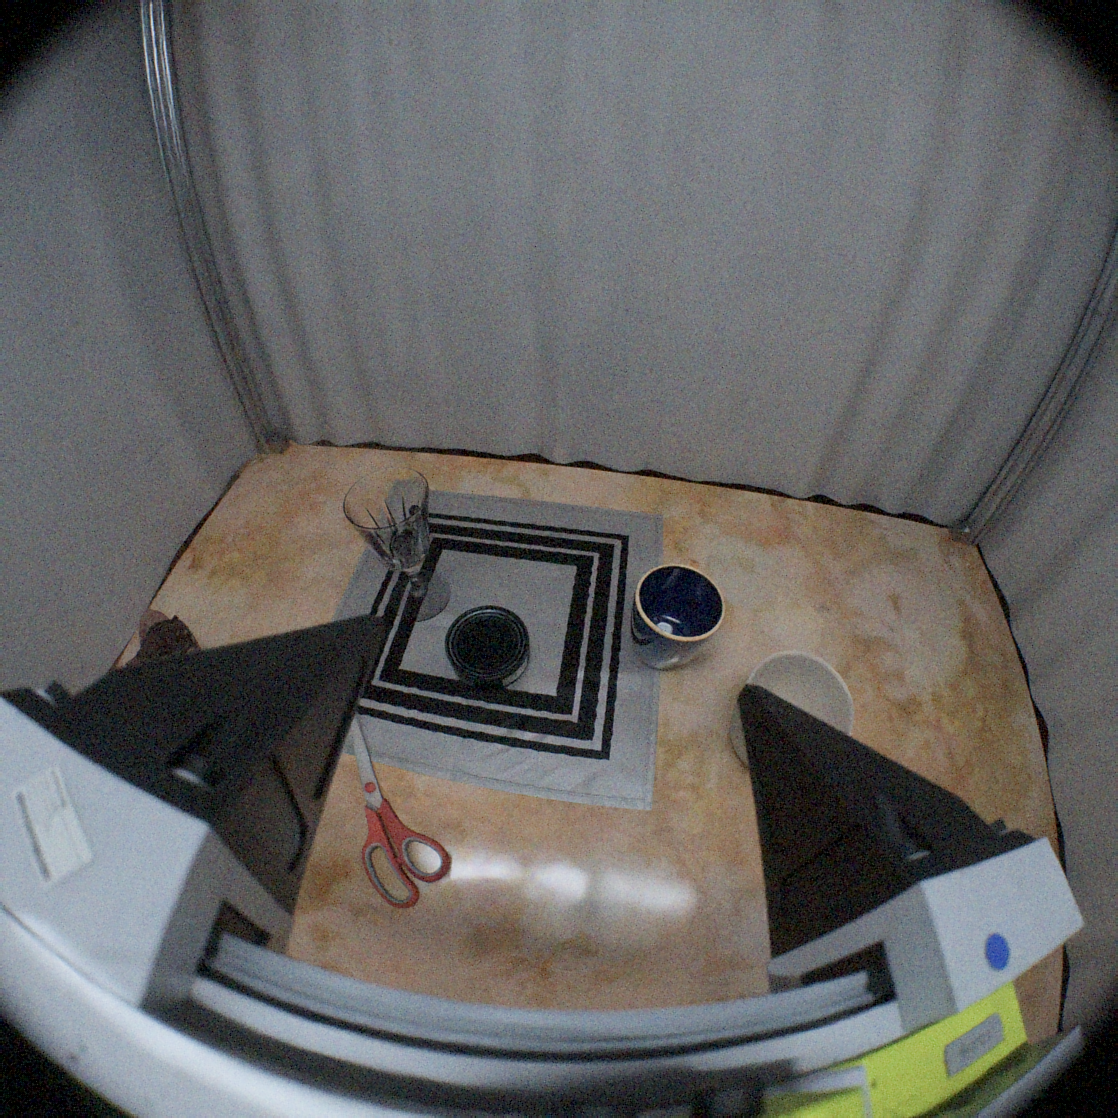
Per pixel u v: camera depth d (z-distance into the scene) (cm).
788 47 23.8
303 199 43.1
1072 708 35.2
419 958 29.7
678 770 41.7
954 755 39.5
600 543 60.0
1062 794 31.4
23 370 26.4
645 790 40.5
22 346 25.4
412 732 43.8
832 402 53.6
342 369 63.3
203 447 60.8
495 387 62.3
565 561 58.1
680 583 48.8
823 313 46.0
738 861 35.5
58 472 34.5
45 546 33.5
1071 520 39.9
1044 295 32.8
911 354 45.6
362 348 59.8
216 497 65.2
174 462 55.2
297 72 29.8
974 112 21.1
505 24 27.0
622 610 53.6
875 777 6.8
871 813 6.0
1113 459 31.4
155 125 28.5
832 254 40.4
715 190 38.5
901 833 5.5
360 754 41.3
